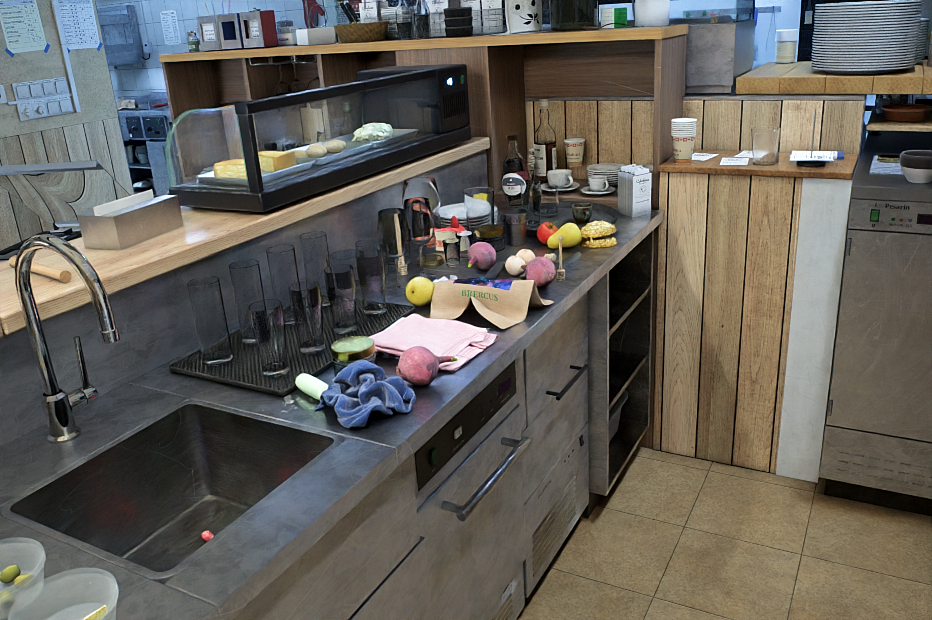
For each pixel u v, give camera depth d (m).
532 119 2.880
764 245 2.348
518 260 1.914
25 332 1.295
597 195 2.595
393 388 1.312
